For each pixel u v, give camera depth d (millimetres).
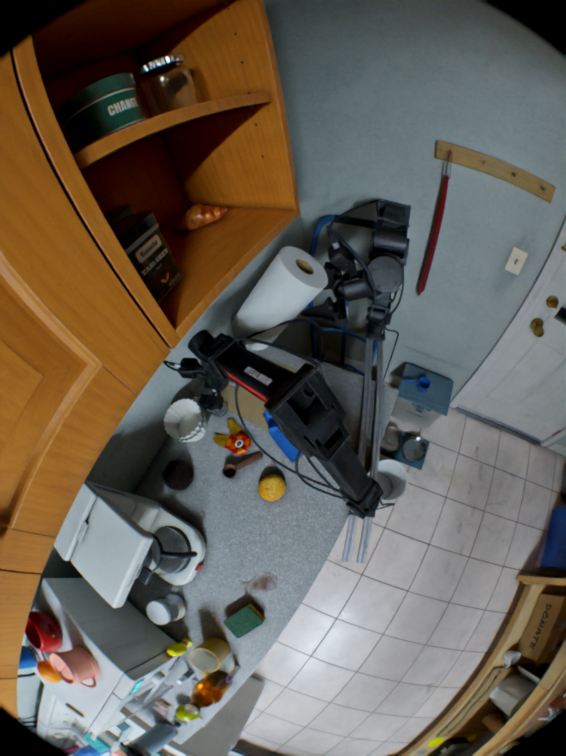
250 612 500
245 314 553
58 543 361
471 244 763
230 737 334
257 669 941
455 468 1421
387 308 737
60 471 204
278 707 751
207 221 445
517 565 975
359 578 1203
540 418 1196
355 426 754
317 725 624
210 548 627
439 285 1003
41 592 326
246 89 241
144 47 145
